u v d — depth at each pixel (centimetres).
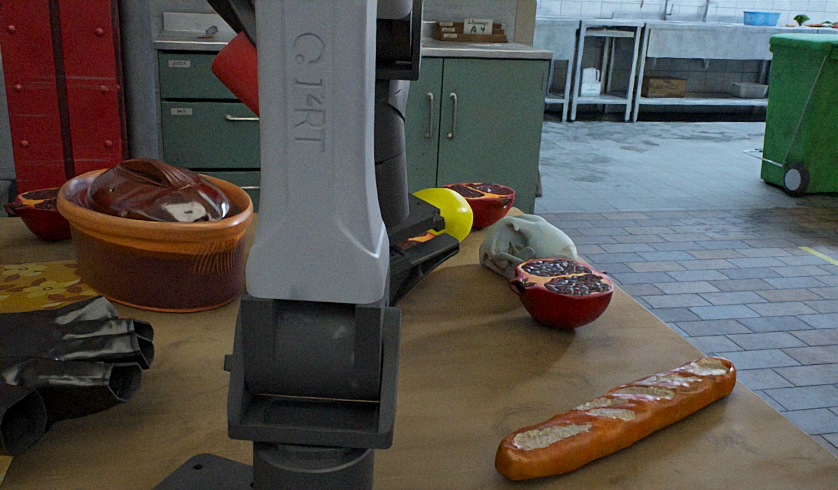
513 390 60.2
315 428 38.2
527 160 324.5
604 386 61.5
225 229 68.5
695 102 708.6
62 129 230.5
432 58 302.0
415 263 60.7
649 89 712.7
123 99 245.8
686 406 56.0
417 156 313.5
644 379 57.7
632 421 52.5
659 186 474.6
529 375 62.7
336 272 36.1
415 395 58.8
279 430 38.1
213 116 291.0
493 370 63.2
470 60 305.6
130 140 240.4
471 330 70.4
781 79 472.0
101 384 49.4
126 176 76.4
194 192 71.1
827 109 450.4
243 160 298.7
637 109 698.2
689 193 461.1
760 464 52.1
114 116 231.4
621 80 752.6
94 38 223.4
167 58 281.0
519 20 366.7
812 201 455.7
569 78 674.7
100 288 73.2
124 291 71.2
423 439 53.2
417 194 88.6
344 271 36.0
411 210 62.9
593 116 728.9
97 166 234.9
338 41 32.0
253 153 298.7
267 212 35.3
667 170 518.8
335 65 32.4
